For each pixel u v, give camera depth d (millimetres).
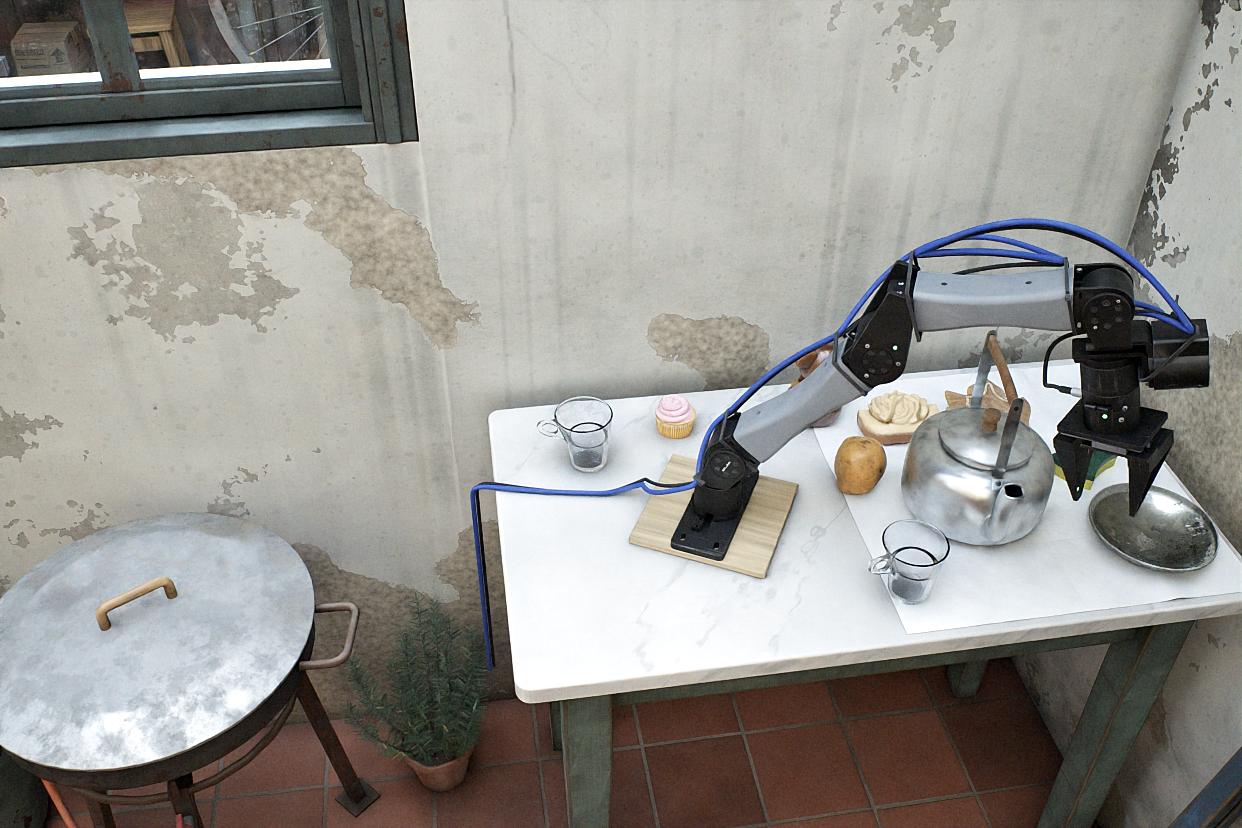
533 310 1702
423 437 1818
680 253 1681
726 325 1776
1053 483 1639
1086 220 1760
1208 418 1636
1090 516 1539
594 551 1524
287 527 1890
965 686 2247
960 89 1587
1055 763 2149
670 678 1371
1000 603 1454
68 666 1412
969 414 1539
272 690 1420
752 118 1565
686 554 1509
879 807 2072
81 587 1517
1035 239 1767
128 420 1709
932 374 1851
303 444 1789
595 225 1630
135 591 1457
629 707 2246
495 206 1586
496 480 1636
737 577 1489
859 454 1584
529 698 1353
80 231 1510
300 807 2061
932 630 1418
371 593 2016
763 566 1489
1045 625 1428
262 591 1521
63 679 1397
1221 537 1555
